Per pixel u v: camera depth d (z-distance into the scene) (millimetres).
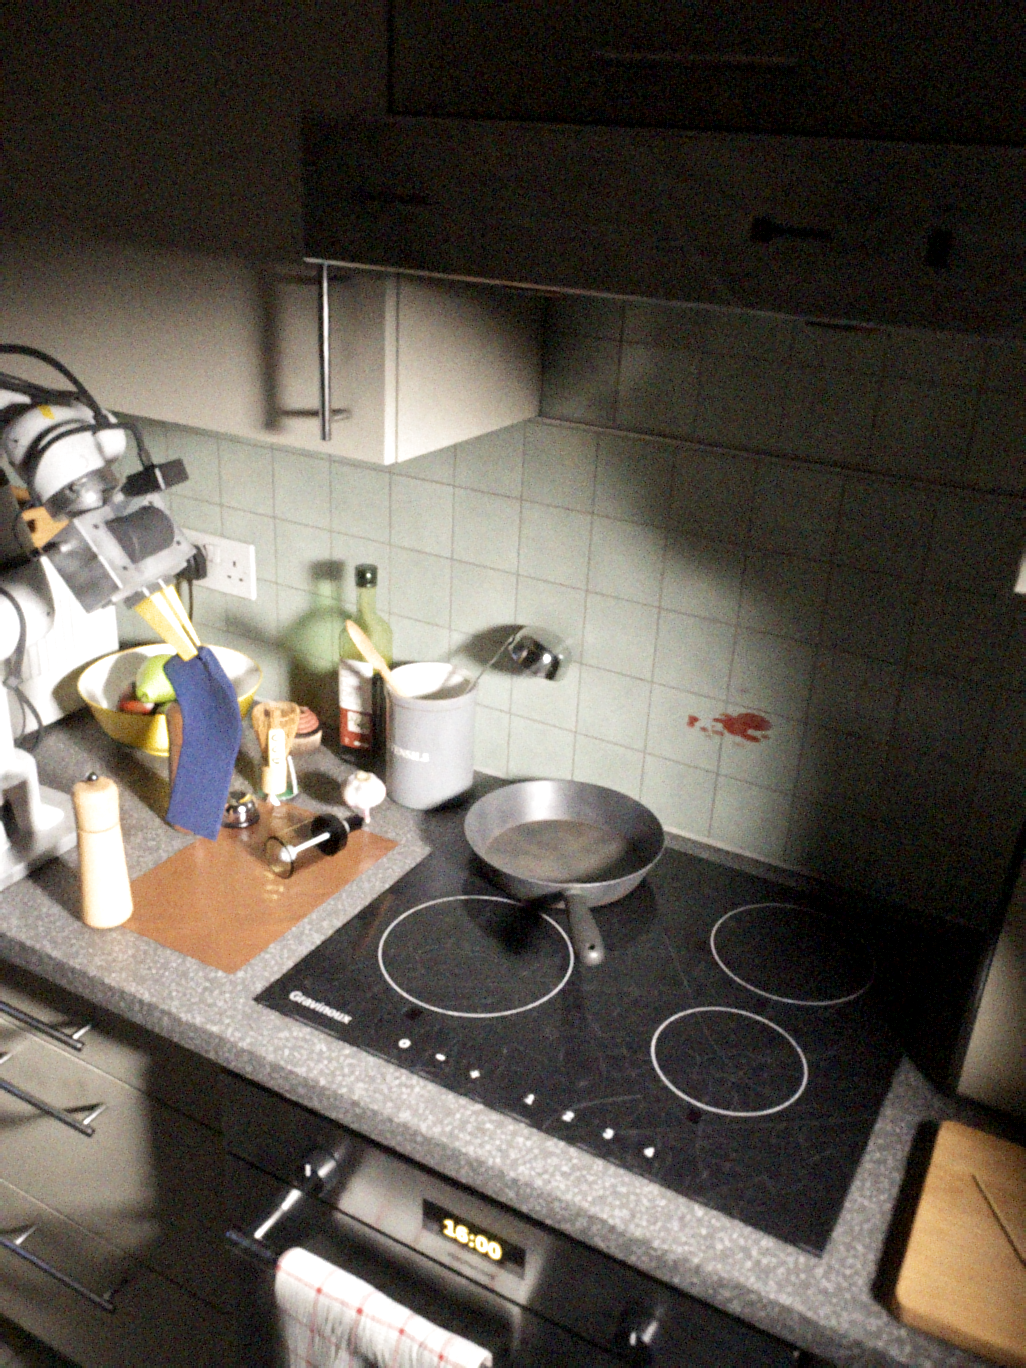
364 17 1071
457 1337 1114
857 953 1360
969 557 1290
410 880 1446
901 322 815
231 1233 1203
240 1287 1332
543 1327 1103
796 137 809
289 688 1846
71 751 1704
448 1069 1159
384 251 990
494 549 1580
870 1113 1135
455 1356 1089
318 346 1160
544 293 1055
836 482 1332
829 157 803
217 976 1275
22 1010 1437
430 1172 1112
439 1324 1178
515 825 1563
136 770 1665
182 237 1250
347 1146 1154
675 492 1429
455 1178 1093
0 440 1246
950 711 1356
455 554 1613
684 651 1494
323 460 1668
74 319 1363
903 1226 1024
